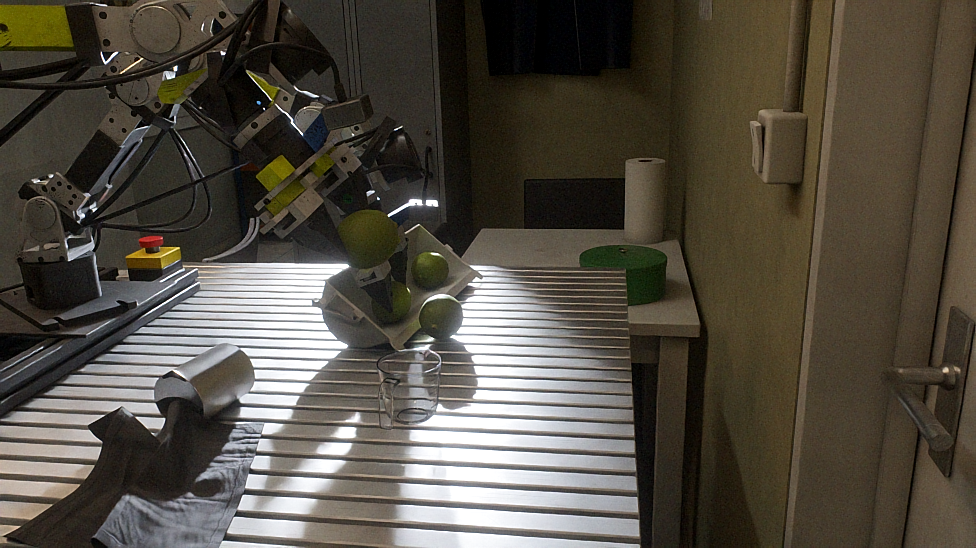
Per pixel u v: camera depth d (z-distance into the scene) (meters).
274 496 0.734
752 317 1.083
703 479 1.648
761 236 1.026
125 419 0.777
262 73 0.749
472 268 1.342
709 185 1.635
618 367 0.974
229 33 0.705
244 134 0.759
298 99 1.022
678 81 2.590
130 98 1.015
